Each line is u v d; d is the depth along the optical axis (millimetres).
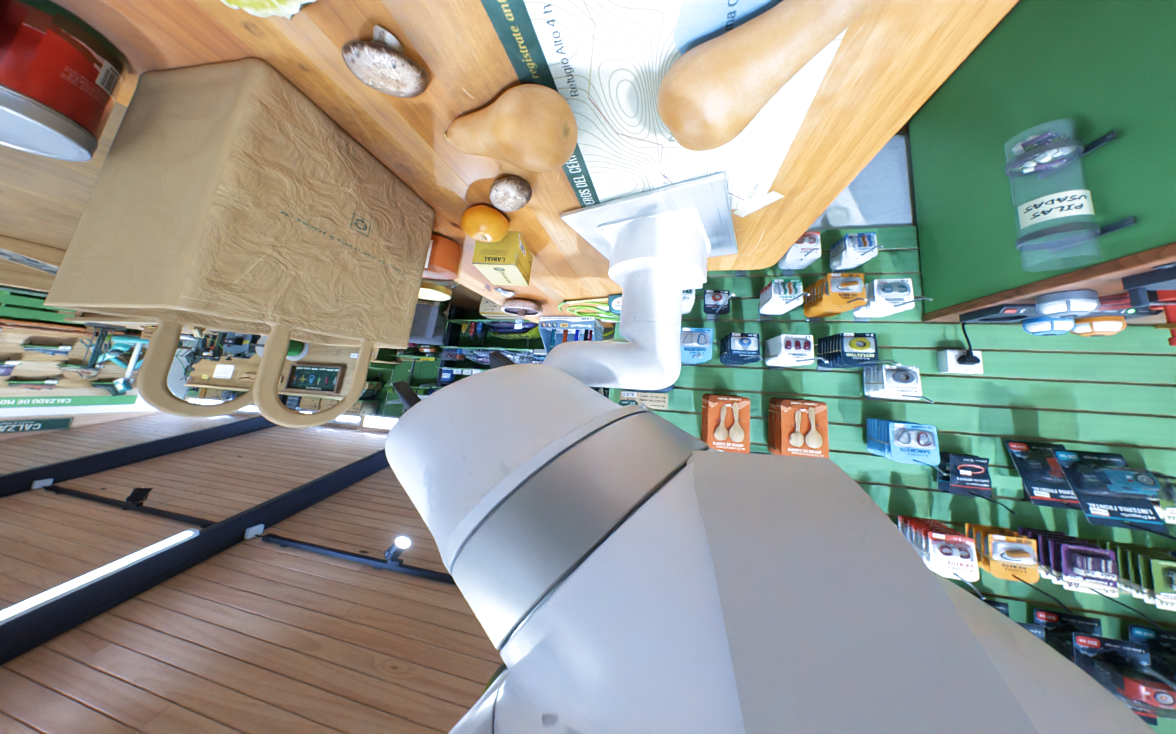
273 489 2711
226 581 1757
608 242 473
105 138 1326
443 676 1303
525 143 232
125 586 1624
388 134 296
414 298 398
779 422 834
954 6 176
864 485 864
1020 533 755
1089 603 729
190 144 222
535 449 80
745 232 435
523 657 53
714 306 989
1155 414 775
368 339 336
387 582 1766
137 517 2306
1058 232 541
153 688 1246
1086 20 585
